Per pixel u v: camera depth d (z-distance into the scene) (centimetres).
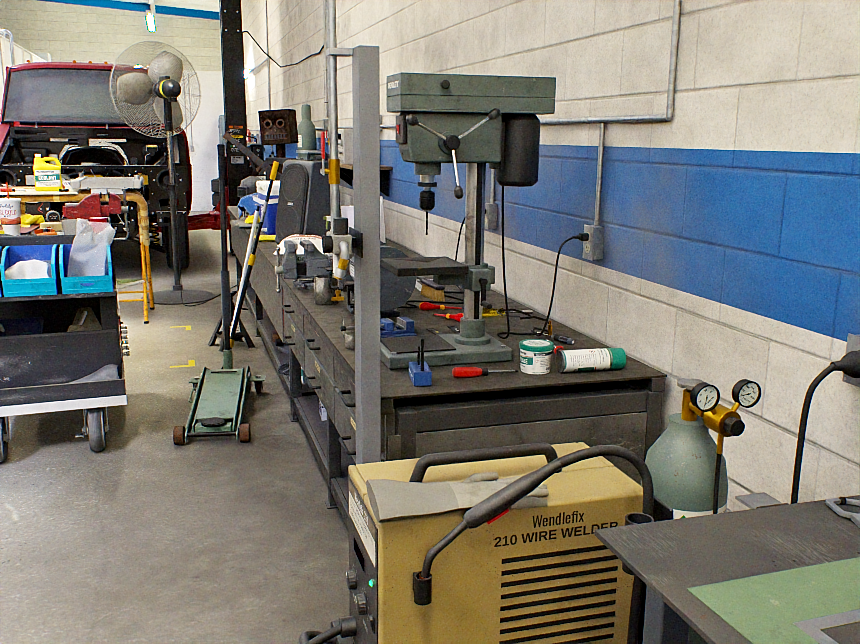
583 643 165.4
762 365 211.6
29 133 890.2
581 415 244.8
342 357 267.3
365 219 204.8
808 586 116.5
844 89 181.6
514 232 361.5
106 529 328.4
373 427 216.9
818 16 187.7
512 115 254.4
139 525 332.0
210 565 301.8
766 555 125.2
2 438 384.9
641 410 250.4
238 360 574.6
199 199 1675.2
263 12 1221.3
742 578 118.3
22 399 385.2
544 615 161.2
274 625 265.4
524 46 341.3
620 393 247.8
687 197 238.6
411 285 313.0
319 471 386.7
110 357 413.4
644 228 261.2
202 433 418.6
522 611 159.7
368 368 213.1
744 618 108.5
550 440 242.7
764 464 213.0
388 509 145.7
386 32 552.0
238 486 369.4
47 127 890.6
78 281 375.7
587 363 248.6
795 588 115.9
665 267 251.2
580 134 298.7
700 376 237.1
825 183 188.1
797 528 134.0
